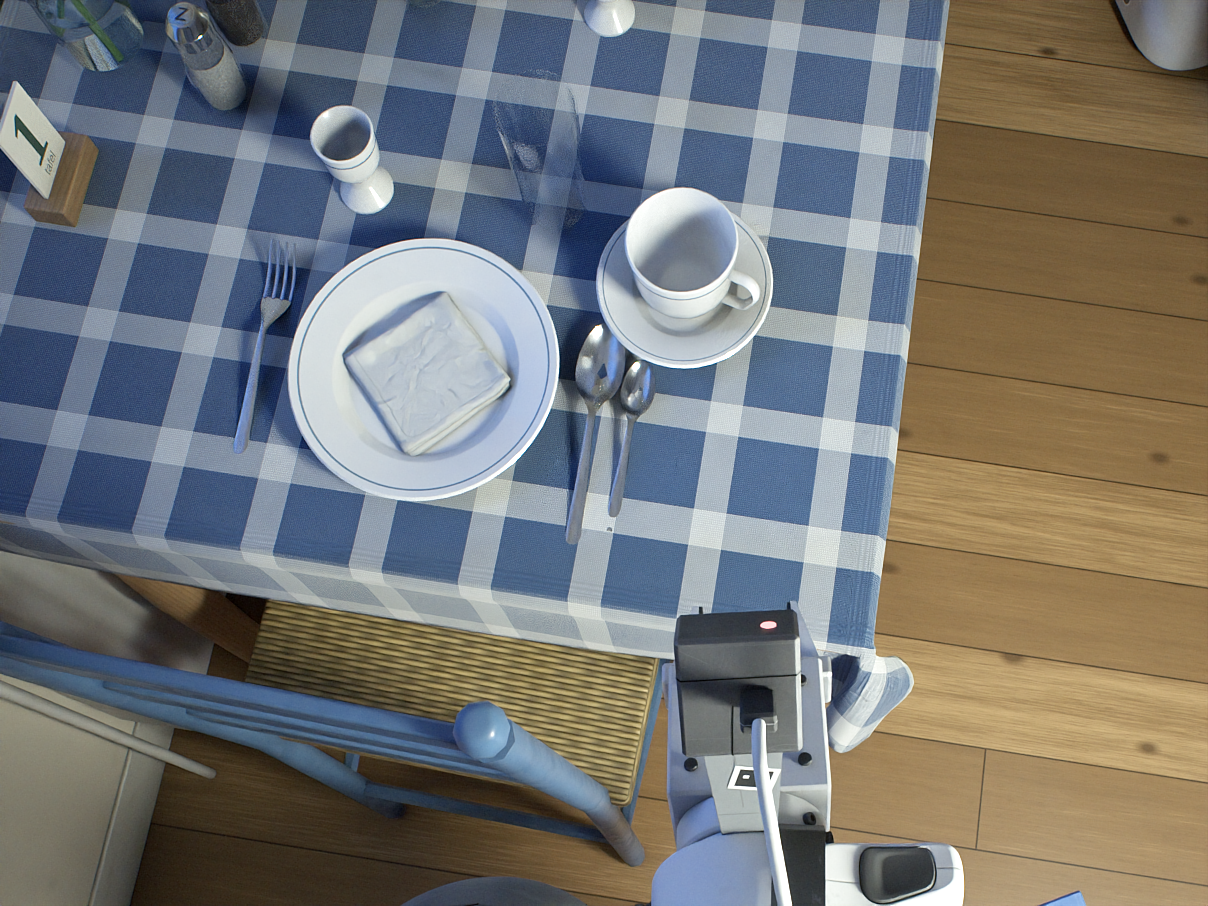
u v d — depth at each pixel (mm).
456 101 911
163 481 837
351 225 886
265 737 1085
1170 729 1581
